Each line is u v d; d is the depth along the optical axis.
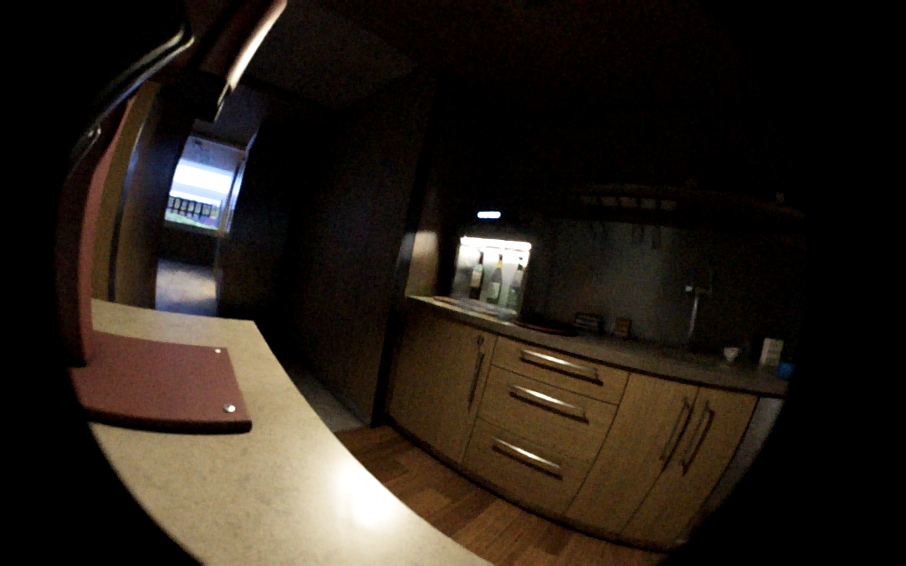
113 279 0.571
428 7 1.046
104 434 0.063
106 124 0.094
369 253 1.785
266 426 0.196
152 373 0.165
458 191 1.882
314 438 0.205
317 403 1.701
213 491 0.096
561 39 1.064
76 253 0.091
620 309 1.347
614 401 0.794
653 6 0.549
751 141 0.726
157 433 0.111
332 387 1.915
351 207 2.056
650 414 0.682
